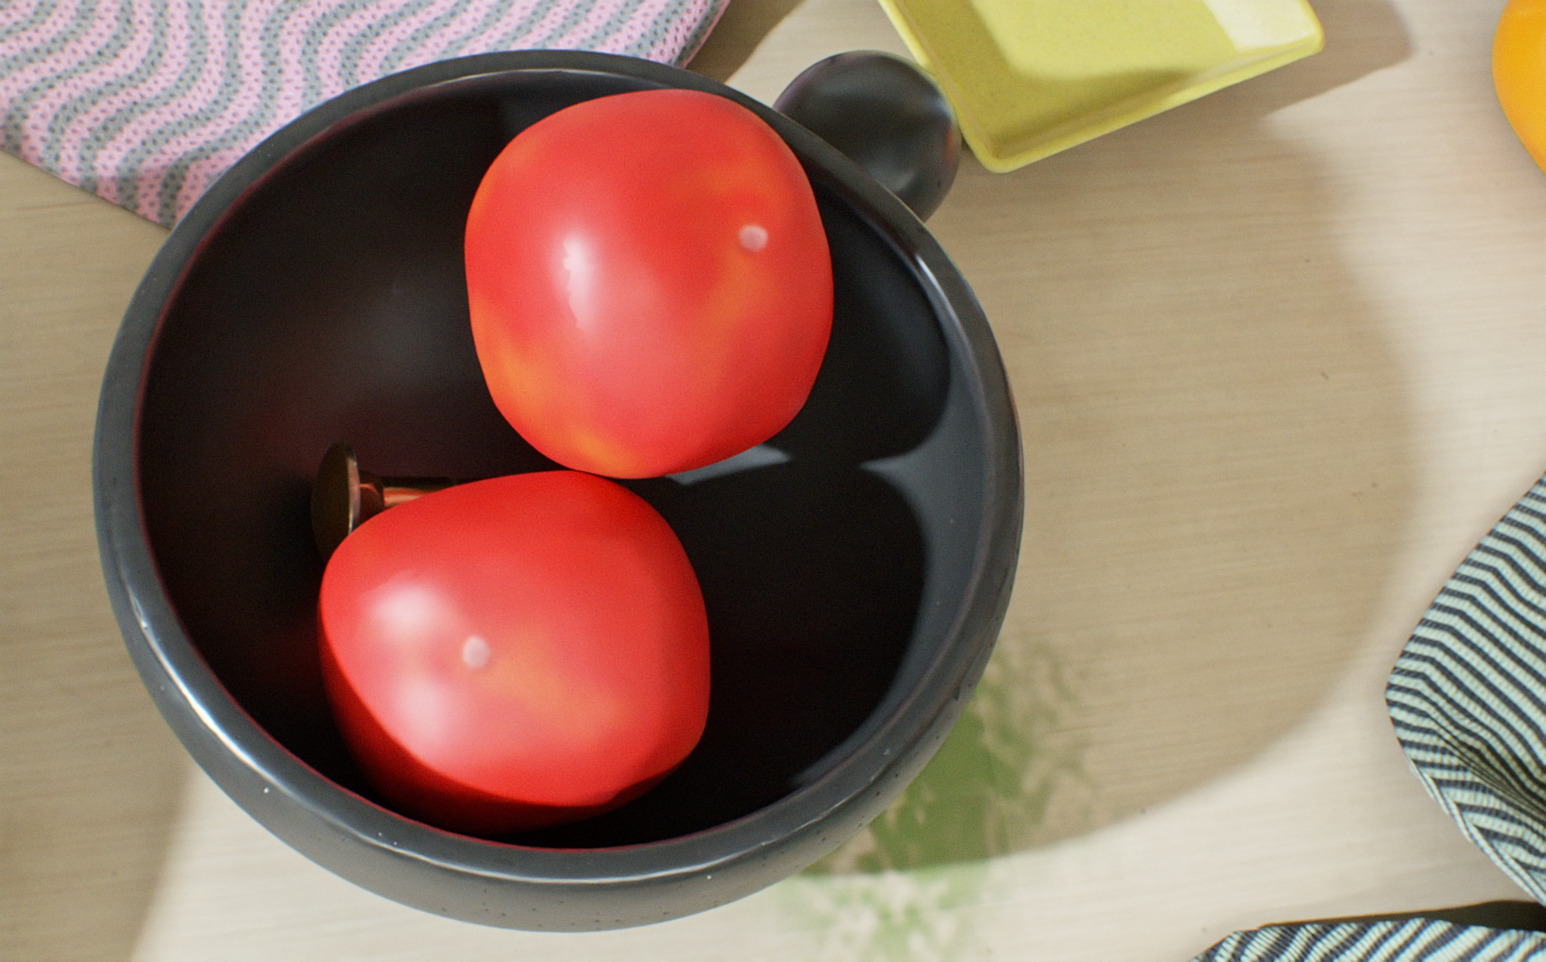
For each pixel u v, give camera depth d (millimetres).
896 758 367
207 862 413
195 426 410
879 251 418
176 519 403
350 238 428
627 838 403
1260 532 469
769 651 427
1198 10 513
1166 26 510
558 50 410
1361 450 480
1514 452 485
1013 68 499
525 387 382
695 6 482
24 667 422
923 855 431
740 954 420
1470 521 477
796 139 408
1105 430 473
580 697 365
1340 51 521
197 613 399
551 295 371
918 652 409
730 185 377
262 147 394
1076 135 477
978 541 384
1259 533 469
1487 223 507
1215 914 435
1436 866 445
